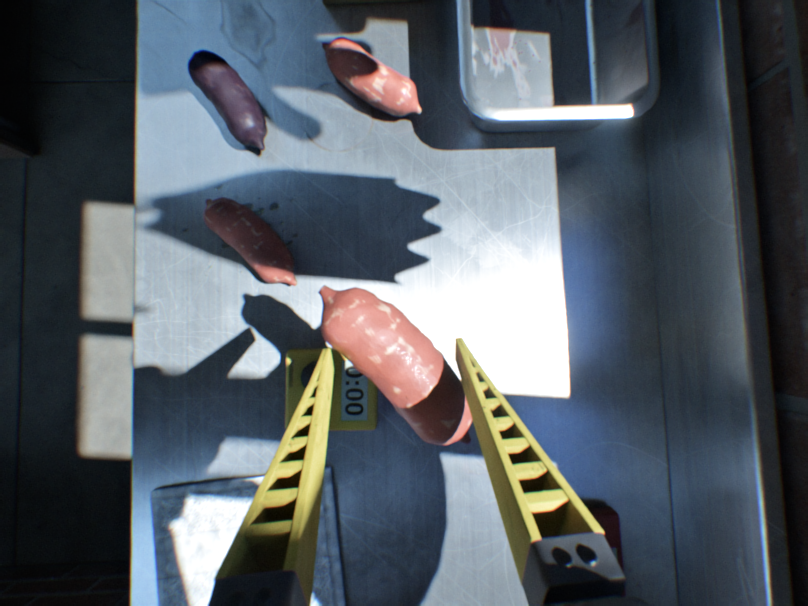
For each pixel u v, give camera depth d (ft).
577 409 1.246
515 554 0.423
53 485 4.018
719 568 1.047
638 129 1.309
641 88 1.119
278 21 1.307
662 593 1.215
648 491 1.234
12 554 3.966
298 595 0.358
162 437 1.214
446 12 1.322
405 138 1.291
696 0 1.063
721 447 1.027
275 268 1.147
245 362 1.234
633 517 1.228
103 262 4.172
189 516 1.186
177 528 1.183
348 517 1.210
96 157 4.242
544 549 0.361
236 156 1.275
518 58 1.313
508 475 0.434
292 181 1.274
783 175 0.941
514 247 1.275
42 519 3.994
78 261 4.168
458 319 1.256
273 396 1.229
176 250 1.252
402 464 1.224
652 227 1.278
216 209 1.154
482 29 1.316
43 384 4.079
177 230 1.256
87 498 4.016
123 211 4.213
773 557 0.908
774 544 0.910
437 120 1.297
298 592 0.358
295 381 1.169
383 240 1.268
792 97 0.922
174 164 1.269
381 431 1.229
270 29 1.305
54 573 3.833
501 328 1.257
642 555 1.221
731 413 0.992
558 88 1.309
